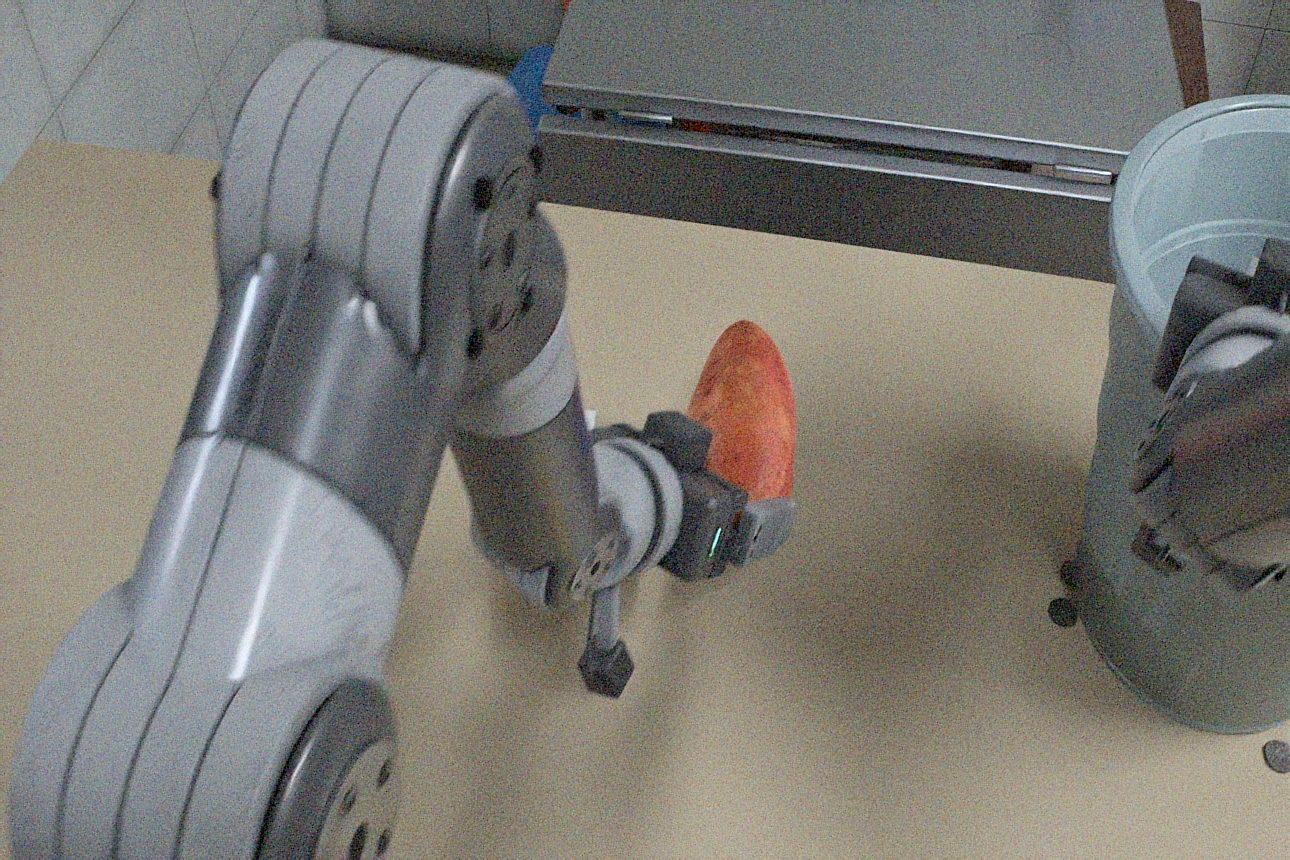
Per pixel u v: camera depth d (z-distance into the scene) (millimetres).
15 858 329
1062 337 1169
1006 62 1388
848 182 1340
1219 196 895
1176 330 589
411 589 1001
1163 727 923
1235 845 865
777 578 1007
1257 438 397
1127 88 1361
